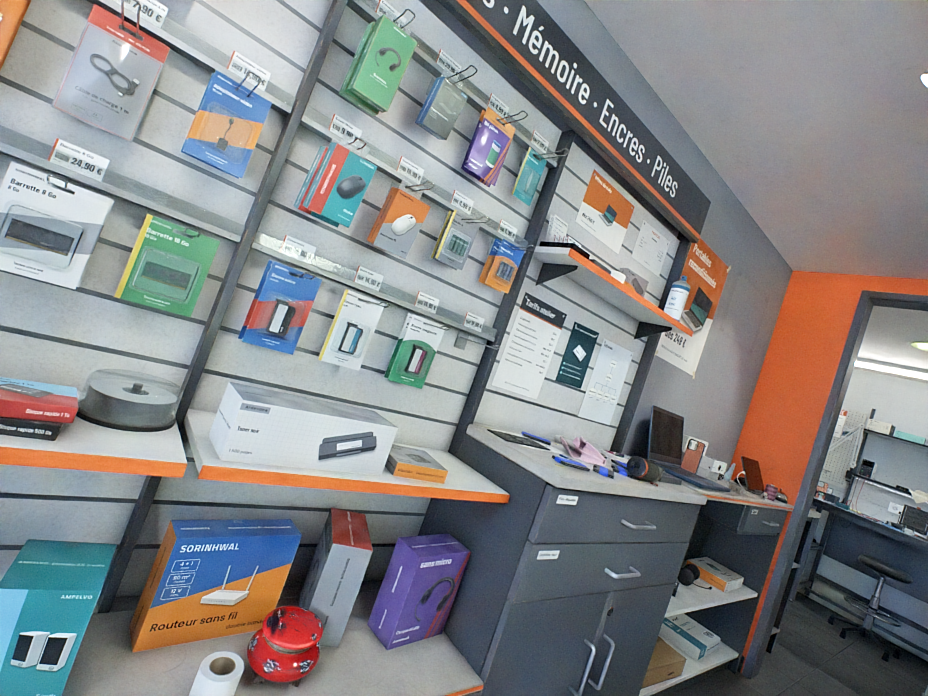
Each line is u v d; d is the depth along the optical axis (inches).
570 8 51.98
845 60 48.77
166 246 30.97
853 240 83.86
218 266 34.40
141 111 28.93
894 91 50.32
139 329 32.16
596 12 54.07
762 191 78.73
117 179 29.21
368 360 43.32
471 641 41.10
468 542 44.88
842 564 160.73
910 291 89.52
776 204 81.18
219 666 29.41
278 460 30.07
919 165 59.83
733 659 90.97
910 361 141.13
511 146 48.94
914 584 145.76
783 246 96.04
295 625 32.35
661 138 66.64
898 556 150.28
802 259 98.84
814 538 168.35
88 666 28.17
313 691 32.07
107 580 33.11
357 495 45.20
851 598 143.00
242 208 34.67
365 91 34.34
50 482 30.74
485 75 45.43
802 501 92.06
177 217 31.29
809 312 101.21
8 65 26.15
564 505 41.21
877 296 92.77
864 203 71.93
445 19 43.05
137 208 30.88
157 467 25.00
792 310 103.81
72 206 26.68
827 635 131.65
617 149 55.41
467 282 48.65
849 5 42.95
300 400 32.99
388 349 44.40
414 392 47.09
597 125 52.57
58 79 27.51
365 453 34.16
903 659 133.79
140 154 30.46
